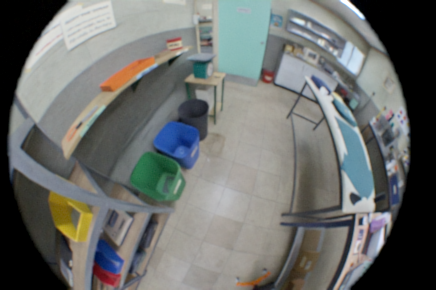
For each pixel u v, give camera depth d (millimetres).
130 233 475
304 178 1087
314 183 1030
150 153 902
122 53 408
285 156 1268
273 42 1679
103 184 560
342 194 303
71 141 225
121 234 424
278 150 1318
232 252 757
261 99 1885
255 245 773
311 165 1165
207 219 955
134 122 746
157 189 1114
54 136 189
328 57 1121
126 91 579
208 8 1395
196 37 977
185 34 800
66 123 251
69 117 262
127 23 292
